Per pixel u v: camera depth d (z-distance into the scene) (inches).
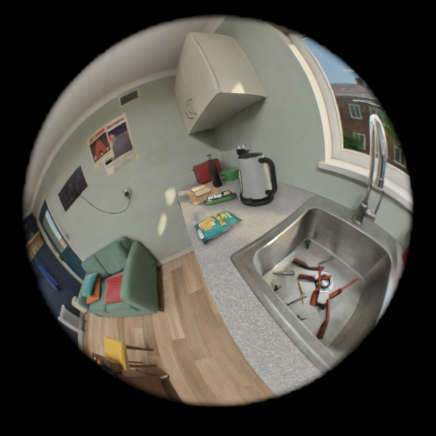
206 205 25.02
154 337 20.46
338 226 10.12
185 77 14.22
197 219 21.08
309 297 8.60
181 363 11.21
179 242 57.19
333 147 11.81
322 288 8.45
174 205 48.67
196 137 40.43
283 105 12.41
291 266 13.88
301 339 2.58
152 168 38.67
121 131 26.13
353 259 7.12
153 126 31.53
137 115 26.19
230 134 33.34
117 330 17.39
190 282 44.81
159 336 21.36
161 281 47.46
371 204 5.24
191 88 15.94
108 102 15.33
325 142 10.22
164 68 15.88
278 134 18.04
